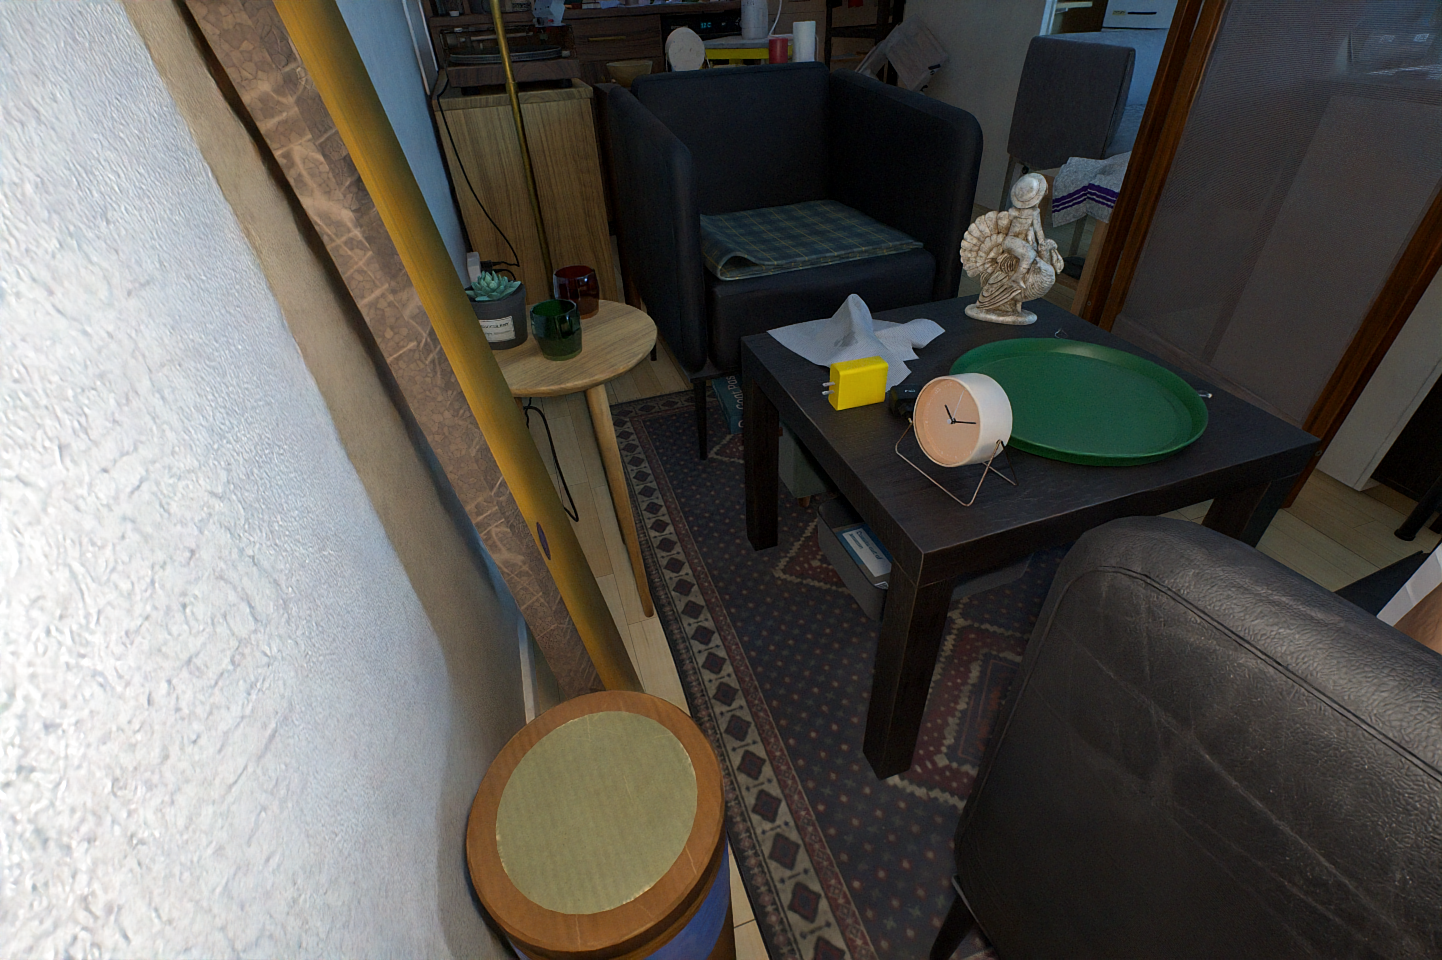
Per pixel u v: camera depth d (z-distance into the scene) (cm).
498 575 102.4
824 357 99.3
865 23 519.3
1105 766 36.5
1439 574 52.7
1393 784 23.6
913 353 99.8
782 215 166.6
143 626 20.7
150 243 26.1
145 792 19.2
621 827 42.7
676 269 128.3
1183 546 31.2
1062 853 42.1
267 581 29.2
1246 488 78.7
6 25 20.8
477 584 82.0
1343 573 120.6
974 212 314.9
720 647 112.0
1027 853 45.8
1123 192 169.8
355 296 36.2
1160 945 36.0
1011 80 286.3
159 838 19.3
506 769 46.0
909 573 68.9
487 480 44.3
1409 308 108.8
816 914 79.3
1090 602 34.9
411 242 42.0
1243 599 28.4
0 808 14.7
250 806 24.1
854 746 96.5
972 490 72.9
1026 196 96.5
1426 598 48.6
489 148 177.4
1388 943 24.7
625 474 153.7
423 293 40.3
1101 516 71.8
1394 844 23.8
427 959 37.6
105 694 18.5
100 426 20.8
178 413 25.3
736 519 138.9
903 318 110.8
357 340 53.0
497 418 52.0
